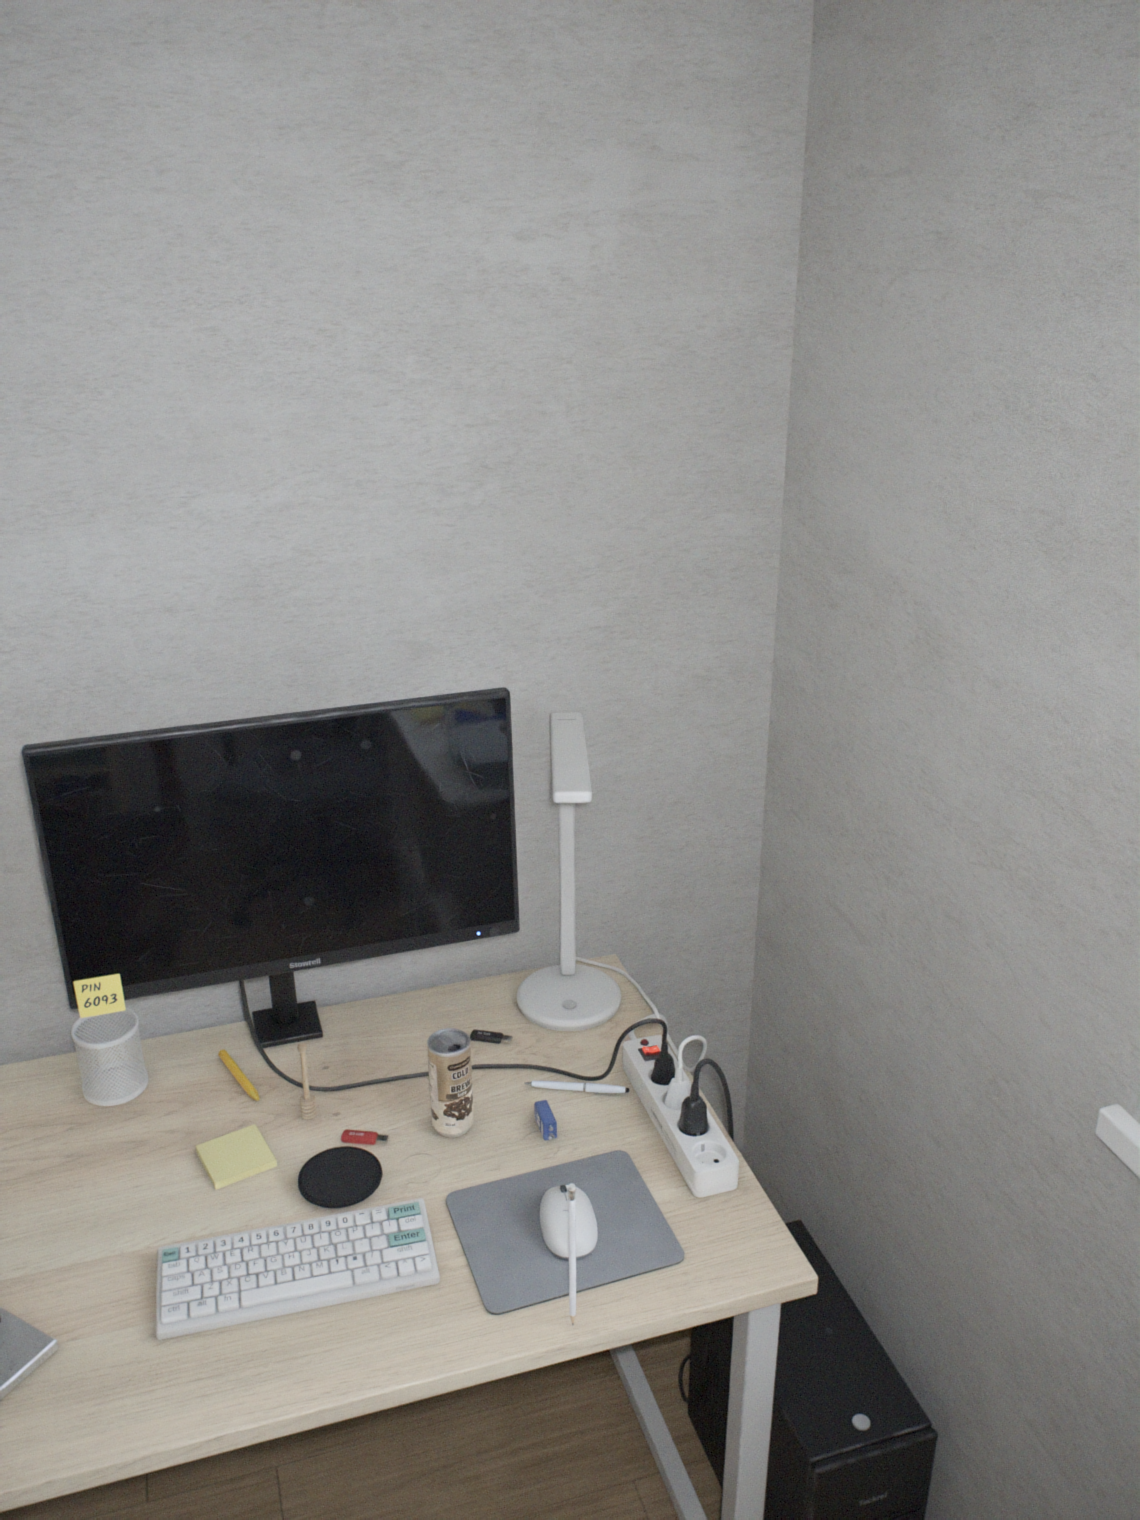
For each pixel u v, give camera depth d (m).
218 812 1.492
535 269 1.605
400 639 1.742
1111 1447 1.388
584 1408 2.131
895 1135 1.759
